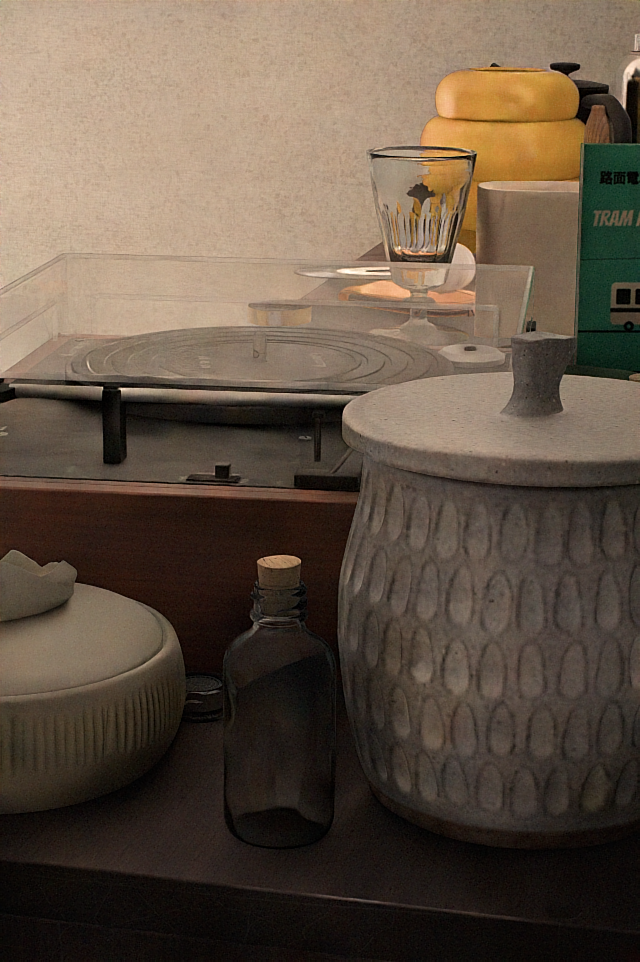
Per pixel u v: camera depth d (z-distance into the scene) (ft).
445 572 2.179
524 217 5.144
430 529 2.189
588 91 7.057
